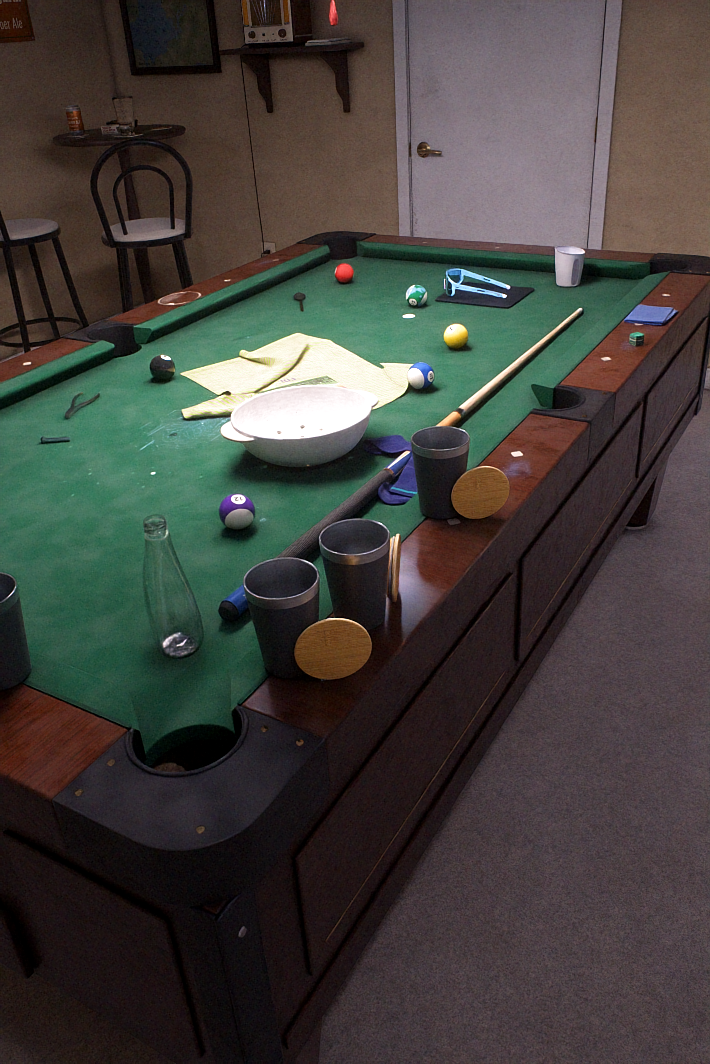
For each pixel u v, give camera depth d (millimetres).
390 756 1108
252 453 1548
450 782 1349
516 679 1545
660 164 3430
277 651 977
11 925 1124
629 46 3296
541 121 3581
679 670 2199
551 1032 1446
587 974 1528
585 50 3380
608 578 2563
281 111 4143
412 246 2785
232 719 1012
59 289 4523
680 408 2366
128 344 2245
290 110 4117
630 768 1929
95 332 2194
